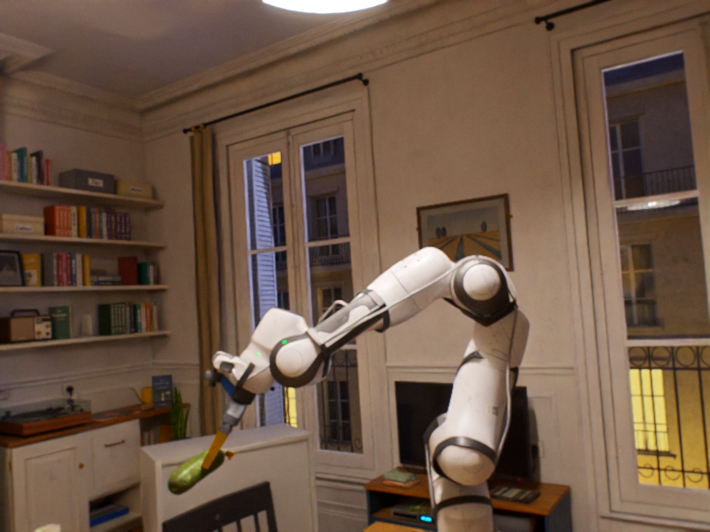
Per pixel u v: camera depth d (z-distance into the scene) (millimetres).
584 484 2763
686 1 2563
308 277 3787
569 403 2830
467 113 3143
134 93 4187
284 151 3889
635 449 2703
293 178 3822
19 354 3732
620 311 2739
